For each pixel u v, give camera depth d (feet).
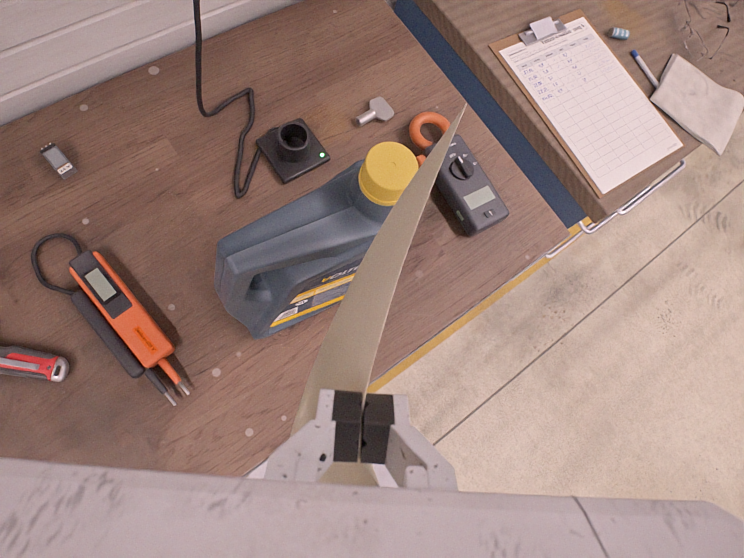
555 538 0.342
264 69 2.358
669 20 2.948
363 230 1.363
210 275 2.019
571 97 2.578
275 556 0.313
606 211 2.423
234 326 1.977
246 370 1.937
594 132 2.538
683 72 2.796
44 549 0.300
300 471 0.409
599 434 5.180
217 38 2.359
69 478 0.351
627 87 2.683
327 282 1.600
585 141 2.508
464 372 5.096
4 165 1.985
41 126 2.063
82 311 1.814
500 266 2.289
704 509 0.376
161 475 0.365
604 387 5.351
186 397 1.865
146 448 1.787
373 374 2.029
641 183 2.518
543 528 0.349
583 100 2.589
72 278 1.910
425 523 0.345
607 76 2.677
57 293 1.882
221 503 0.345
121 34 2.063
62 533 0.311
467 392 5.040
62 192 2.000
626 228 6.038
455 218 2.318
